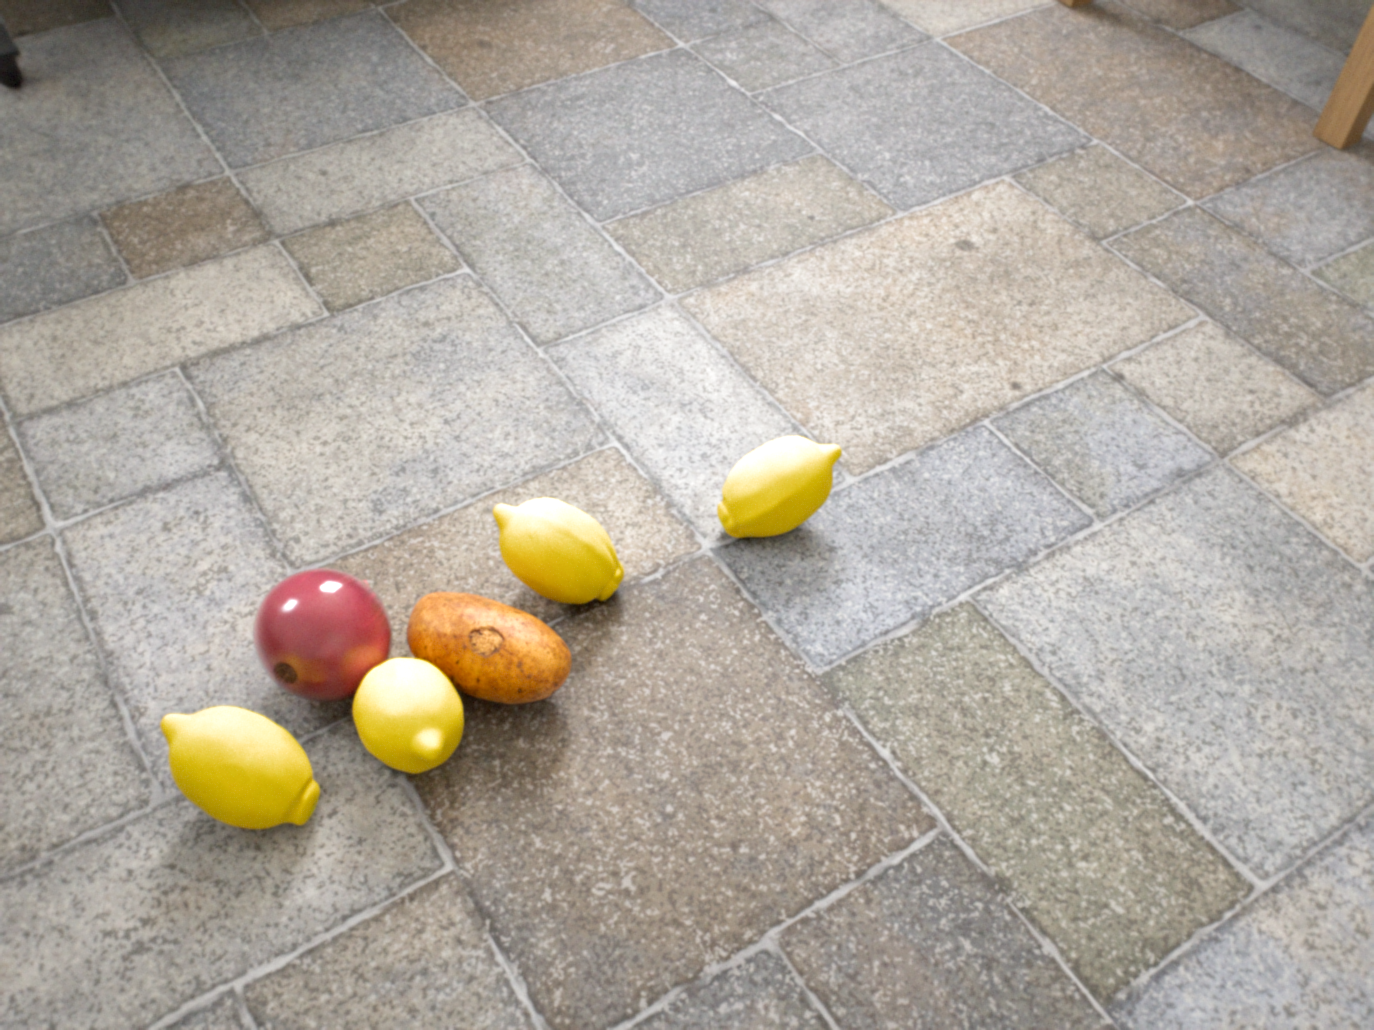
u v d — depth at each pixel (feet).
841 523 2.895
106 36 4.429
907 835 2.353
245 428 3.066
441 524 2.864
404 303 3.418
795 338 3.353
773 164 3.943
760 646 2.648
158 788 2.383
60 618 2.654
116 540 2.808
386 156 3.924
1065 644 2.670
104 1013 2.089
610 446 3.052
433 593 2.519
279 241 3.602
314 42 4.428
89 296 3.409
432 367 3.238
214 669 2.574
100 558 2.771
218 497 2.906
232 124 4.037
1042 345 3.358
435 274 3.510
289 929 2.198
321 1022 2.089
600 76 4.303
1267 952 2.210
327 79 4.249
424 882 2.265
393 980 2.141
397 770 2.423
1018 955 2.197
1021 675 2.612
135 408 3.107
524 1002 2.121
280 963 2.156
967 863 2.316
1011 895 2.274
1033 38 4.575
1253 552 2.863
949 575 2.795
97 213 3.679
